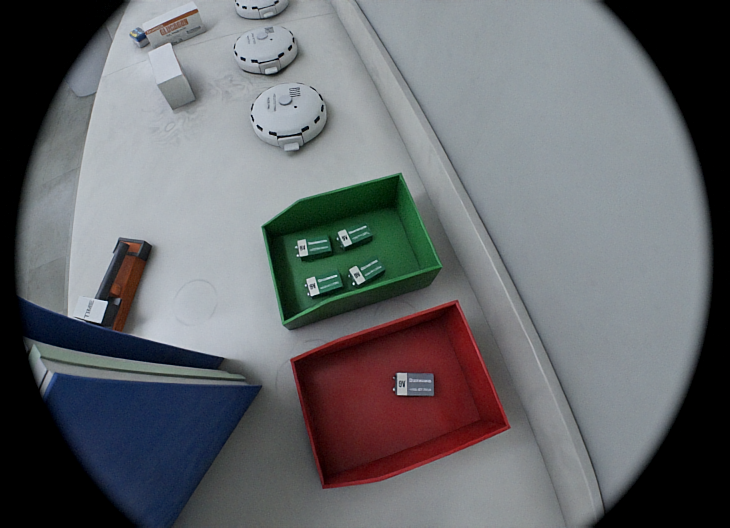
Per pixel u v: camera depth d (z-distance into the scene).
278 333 0.392
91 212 0.460
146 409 0.167
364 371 0.372
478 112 0.313
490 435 0.283
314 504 0.319
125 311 0.391
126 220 0.454
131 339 0.214
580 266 0.238
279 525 0.309
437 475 0.332
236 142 0.513
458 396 0.362
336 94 0.558
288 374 0.373
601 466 0.254
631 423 0.212
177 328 0.392
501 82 0.264
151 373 0.191
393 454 0.334
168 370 0.215
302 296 0.407
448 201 0.411
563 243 0.250
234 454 0.337
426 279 0.379
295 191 0.475
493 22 0.245
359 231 0.426
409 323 0.362
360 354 0.380
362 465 0.329
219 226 0.450
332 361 0.376
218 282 0.417
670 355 0.169
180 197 0.470
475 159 0.346
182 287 0.414
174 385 0.185
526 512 0.313
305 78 0.576
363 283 0.403
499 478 0.329
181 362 0.291
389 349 0.382
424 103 0.427
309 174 0.488
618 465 0.229
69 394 0.108
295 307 0.401
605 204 0.199
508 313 0.340
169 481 0.242
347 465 0.332
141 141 0.517
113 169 0.493
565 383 0.291
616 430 0.230
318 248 0.416
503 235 0.336
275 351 0.384
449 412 0.355
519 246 0.313
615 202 0.190
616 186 0.186
